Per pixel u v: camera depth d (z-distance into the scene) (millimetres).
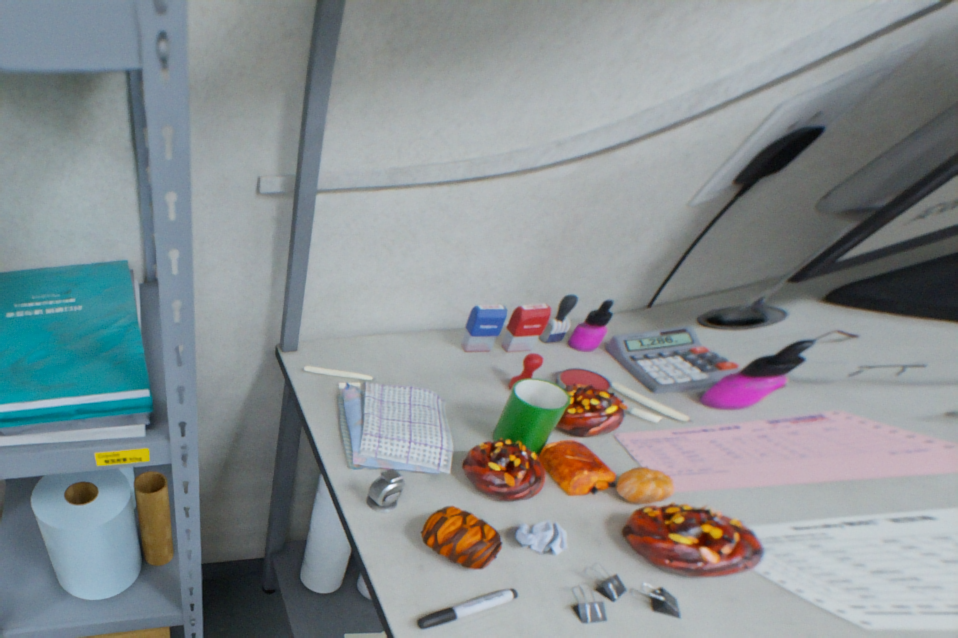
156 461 747
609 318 1043
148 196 909
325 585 1423
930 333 1020
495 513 814
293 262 977
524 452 824
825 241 1179
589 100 923
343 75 836
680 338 1053
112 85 809
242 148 884
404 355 1090
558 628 687
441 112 887
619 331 1127
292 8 785
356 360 1083
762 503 813
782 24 942
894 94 1044
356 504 832
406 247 1035
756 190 1081
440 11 818
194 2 768
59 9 420
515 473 799
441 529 740
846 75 1000
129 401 705
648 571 740
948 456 852
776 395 962
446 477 865
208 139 870
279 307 1095
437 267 1070
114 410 710
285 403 1185
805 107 1009
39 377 744
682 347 1047
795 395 958
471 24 834
